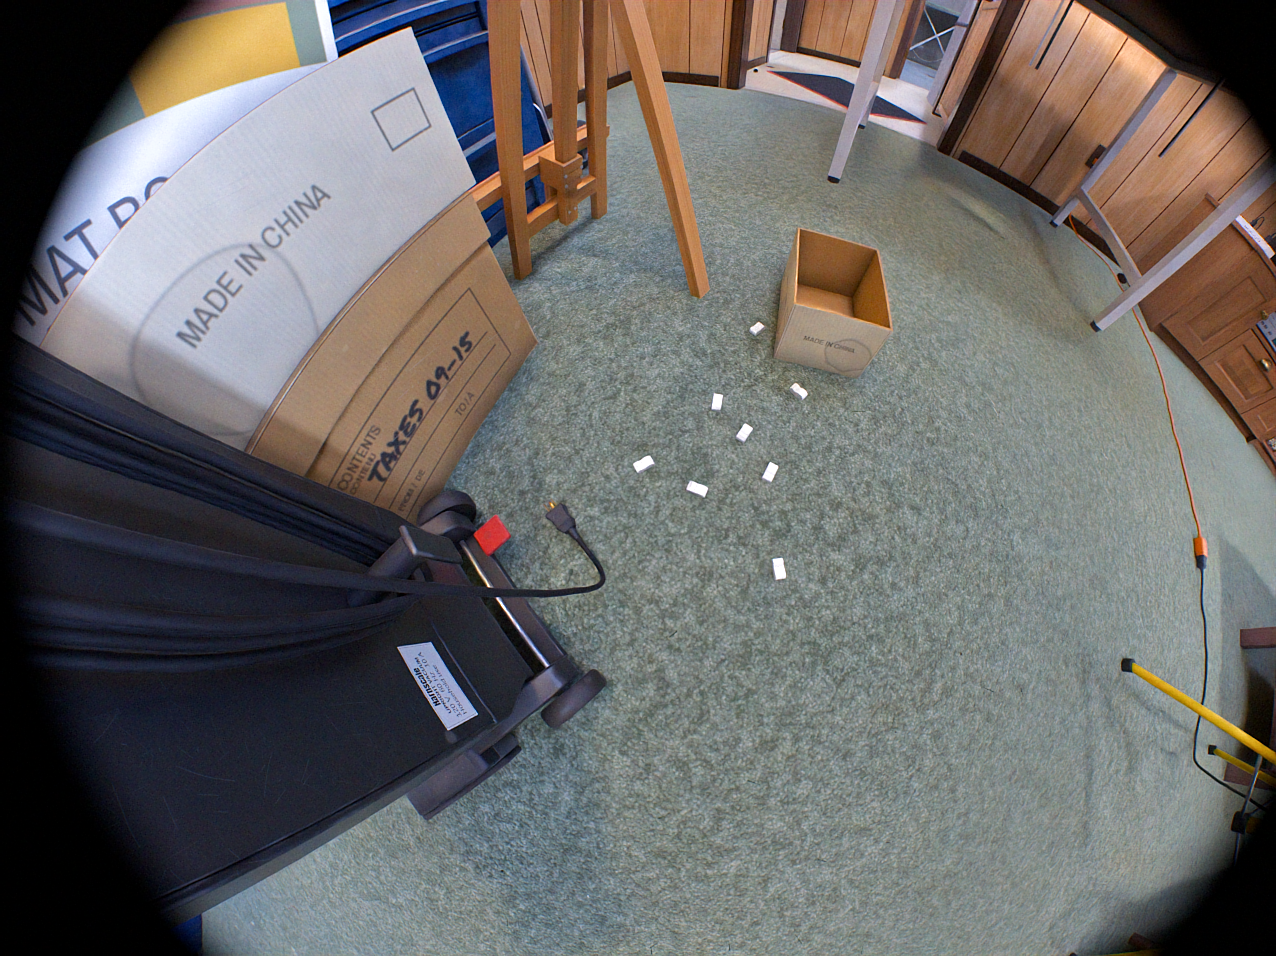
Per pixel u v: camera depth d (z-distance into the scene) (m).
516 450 0.516
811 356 0.537
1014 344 0.600
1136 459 0.500
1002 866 0.259
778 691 0.399
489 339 0.469
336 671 0.131
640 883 0.304
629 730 0.385
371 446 0.343
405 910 0.250
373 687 0.147
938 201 0.815
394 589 0.137
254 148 0.101
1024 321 0.631
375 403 0.328
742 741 0.378
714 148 0.872
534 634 0.391
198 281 0.112
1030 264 0.732
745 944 0.259
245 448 0.197
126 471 0.051
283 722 0.084
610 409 0.537
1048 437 0.518
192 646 0.056
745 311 0.604
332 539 0.168
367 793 0.095
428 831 0.314
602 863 0.315
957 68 0.968
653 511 0.482
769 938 0.262
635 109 1.045
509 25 0.212
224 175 0.093
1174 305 0.560
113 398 0.055
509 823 0.332
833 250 0.532
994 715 0.361
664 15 0.904
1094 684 0.350
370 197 0.213
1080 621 0.394
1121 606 0.391
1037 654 0.385
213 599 0.084
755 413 0.532
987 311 0.633
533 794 0.350
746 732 0.382
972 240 0.743
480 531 0.421
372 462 0.351
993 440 0.515
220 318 0.140
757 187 0.774
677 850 0.324
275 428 0.216
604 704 0.397
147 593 0.053
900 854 0.299
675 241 0.680
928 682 0.390
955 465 0.500
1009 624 0.407
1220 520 0.422
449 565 0.349
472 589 0.197
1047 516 0.464
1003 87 0.628
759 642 0.422
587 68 0.358
